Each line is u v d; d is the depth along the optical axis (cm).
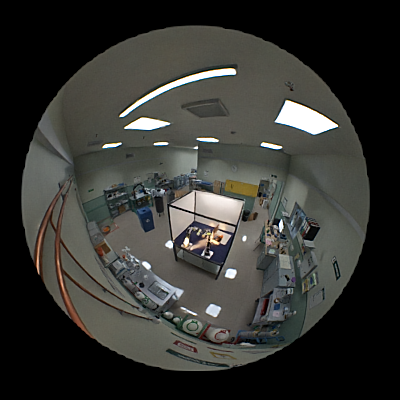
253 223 441.5
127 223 408.9
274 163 343.2
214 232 256.5
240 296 165.0
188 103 77.6
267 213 520.1
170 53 13.0
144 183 596.5
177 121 139.1
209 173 506.4
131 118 96.6
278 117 65.9
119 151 401.9
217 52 12.4
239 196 470.3
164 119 124.4
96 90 19.5
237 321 104.1
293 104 32.5
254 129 138.8
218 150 444.6
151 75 29.0
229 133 207.3
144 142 357.7
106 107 48.1
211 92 55.2
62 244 13.2
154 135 242.3
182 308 144.8
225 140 322.3
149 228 378.0
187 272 238.7
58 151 20.4
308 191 161.1
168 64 21.8
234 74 28.5
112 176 406.9
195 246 227.6
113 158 385.7
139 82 32.9
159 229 396.9
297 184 230.0
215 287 197.1
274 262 178.1
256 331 46.6
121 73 17.2
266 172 373.9
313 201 134.5
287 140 135.3
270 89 31.0
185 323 59.1
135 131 168.4
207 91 54.2
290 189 284.9
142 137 247.3
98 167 330.0
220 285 201.3
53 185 19.1
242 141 289.7
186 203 260.1
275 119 73.1
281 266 144.7
